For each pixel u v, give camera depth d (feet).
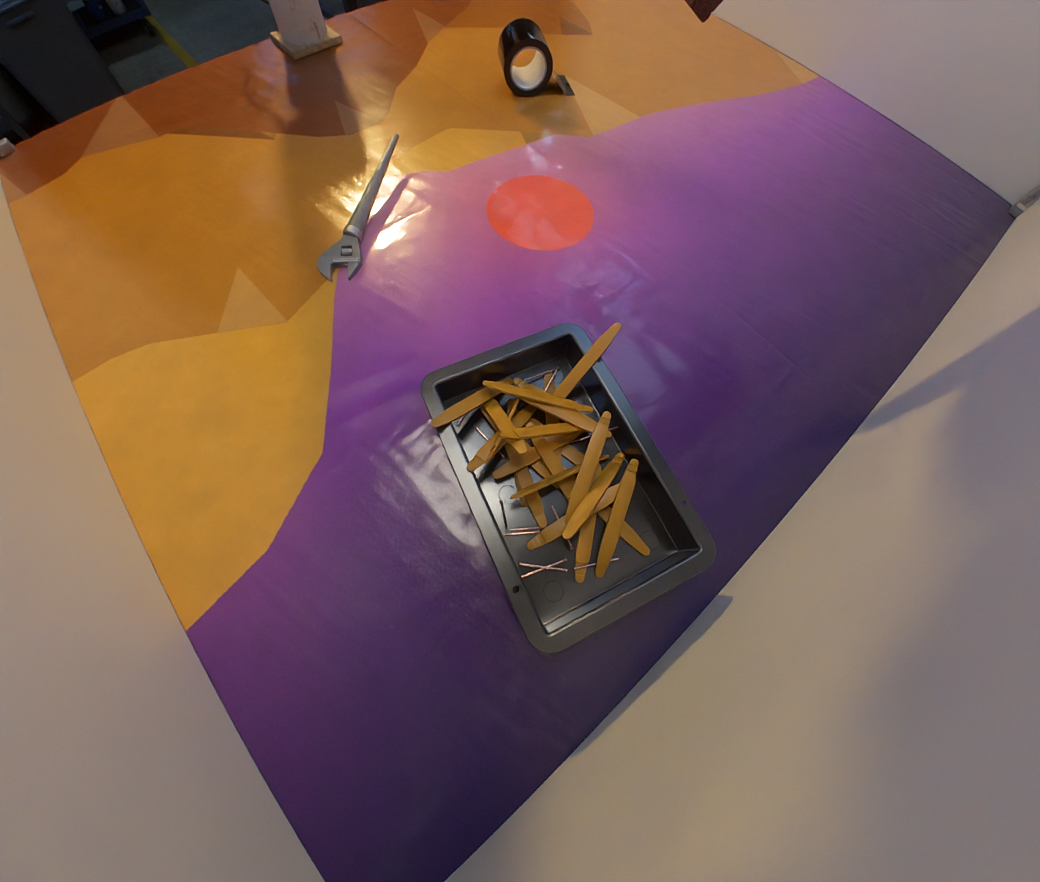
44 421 1.168
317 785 1.030
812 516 1.216
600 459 1.319
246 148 1.948
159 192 1.811
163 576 1.200
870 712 0.551
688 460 1.435
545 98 2.220
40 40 4.525
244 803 0.921
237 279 1.634
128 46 7.507
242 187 1.840
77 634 0.841
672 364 1.583
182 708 0.959
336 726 1.084
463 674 1.151
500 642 1.188
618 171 2.006
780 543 1.231
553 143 2.064
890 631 0.644
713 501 1.383
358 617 1.192
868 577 0.797
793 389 1.572
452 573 1.253
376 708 1.107
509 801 1.041
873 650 0.639
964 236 2.016
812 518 1.205
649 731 0.919
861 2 2.144
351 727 1.086
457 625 1.199
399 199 1.849
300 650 1.150
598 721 1.123
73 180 1.829
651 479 1.256
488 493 1.304
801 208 1.990
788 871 0.450
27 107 6.101
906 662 0.572
